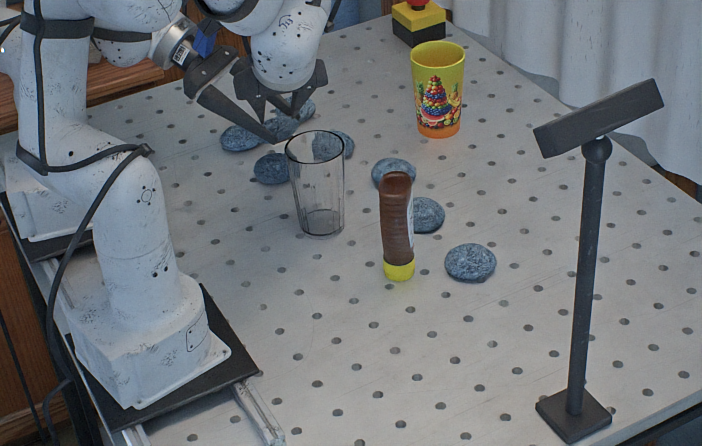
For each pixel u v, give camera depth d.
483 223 1.467
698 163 1.489
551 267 1.387
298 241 1.462
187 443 1.195
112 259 1.141
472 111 1.688
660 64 1.479
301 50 1.219
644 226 1.440
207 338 1.251
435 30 1.856
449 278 1.383
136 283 1.158
